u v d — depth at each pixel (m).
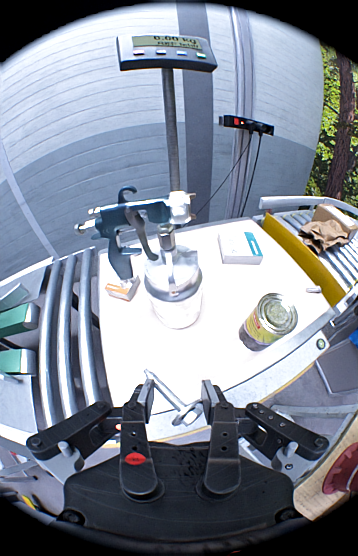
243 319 0.326
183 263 0.224
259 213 1.609
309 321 0.302
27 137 0.411
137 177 0.980
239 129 0.418
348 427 0.134
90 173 0.829
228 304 0.352
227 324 0.322
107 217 0.156
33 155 0.531
